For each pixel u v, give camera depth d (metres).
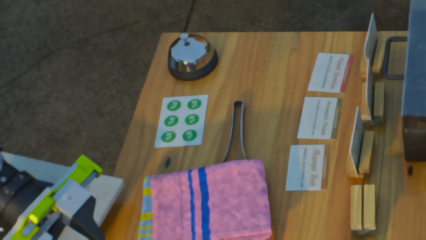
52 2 2.821
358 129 1.243
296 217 1.217
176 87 1.414
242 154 1.304
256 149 1.307
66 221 1.054
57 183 1.052
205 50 1.408
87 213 1.042
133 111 2.456
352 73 1.384
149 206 1.242
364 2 2.630
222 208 1.203
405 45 1.410
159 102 1.397
